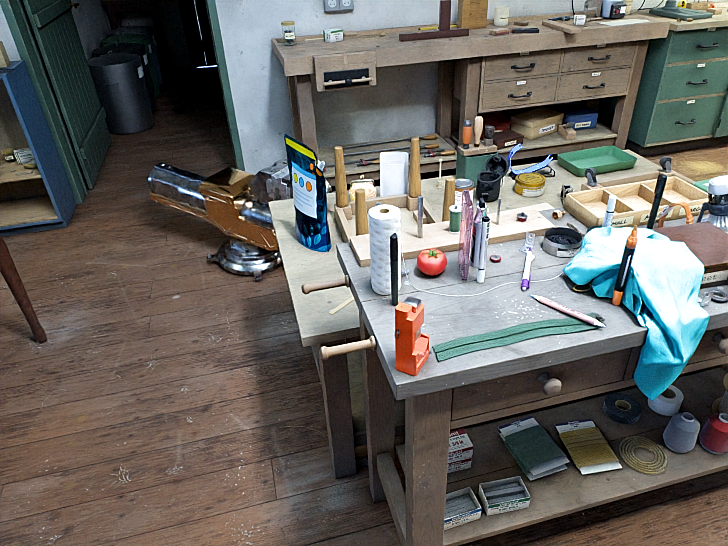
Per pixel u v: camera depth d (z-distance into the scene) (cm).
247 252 272.6
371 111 366.6
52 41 336.0
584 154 219.4
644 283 93.4
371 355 132.4
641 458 146.1
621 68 338.1
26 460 183.0
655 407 158.6
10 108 310.7
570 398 102.5
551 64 324.3
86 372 217.8
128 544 156.8
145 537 158.4
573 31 302.8
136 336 235.7
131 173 389.3
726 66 352.3
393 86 361.4
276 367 216.0
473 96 324.0
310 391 204.5
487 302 100.2
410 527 113.6
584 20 323.1
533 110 377.0
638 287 93.3
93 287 268.8
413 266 111.3
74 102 359.9
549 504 136.0
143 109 461.0
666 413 157.4
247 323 240.2
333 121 363.5
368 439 152.2
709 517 156.9
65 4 372.9
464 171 198.7
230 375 213.3
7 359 226.3
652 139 367.9
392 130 377.6
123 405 202.2
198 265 282.2
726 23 331.3
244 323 240.3
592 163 216.5
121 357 224.6
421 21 344.0
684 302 95.7
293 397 202.2
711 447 145.2
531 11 358.5
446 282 106.1
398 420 168.4
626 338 92.1
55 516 165.1
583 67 330.7
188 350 226.6
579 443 148.8
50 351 229.5
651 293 95.1
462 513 132.2
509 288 103.6
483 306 99.2
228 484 172.2
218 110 509.6
